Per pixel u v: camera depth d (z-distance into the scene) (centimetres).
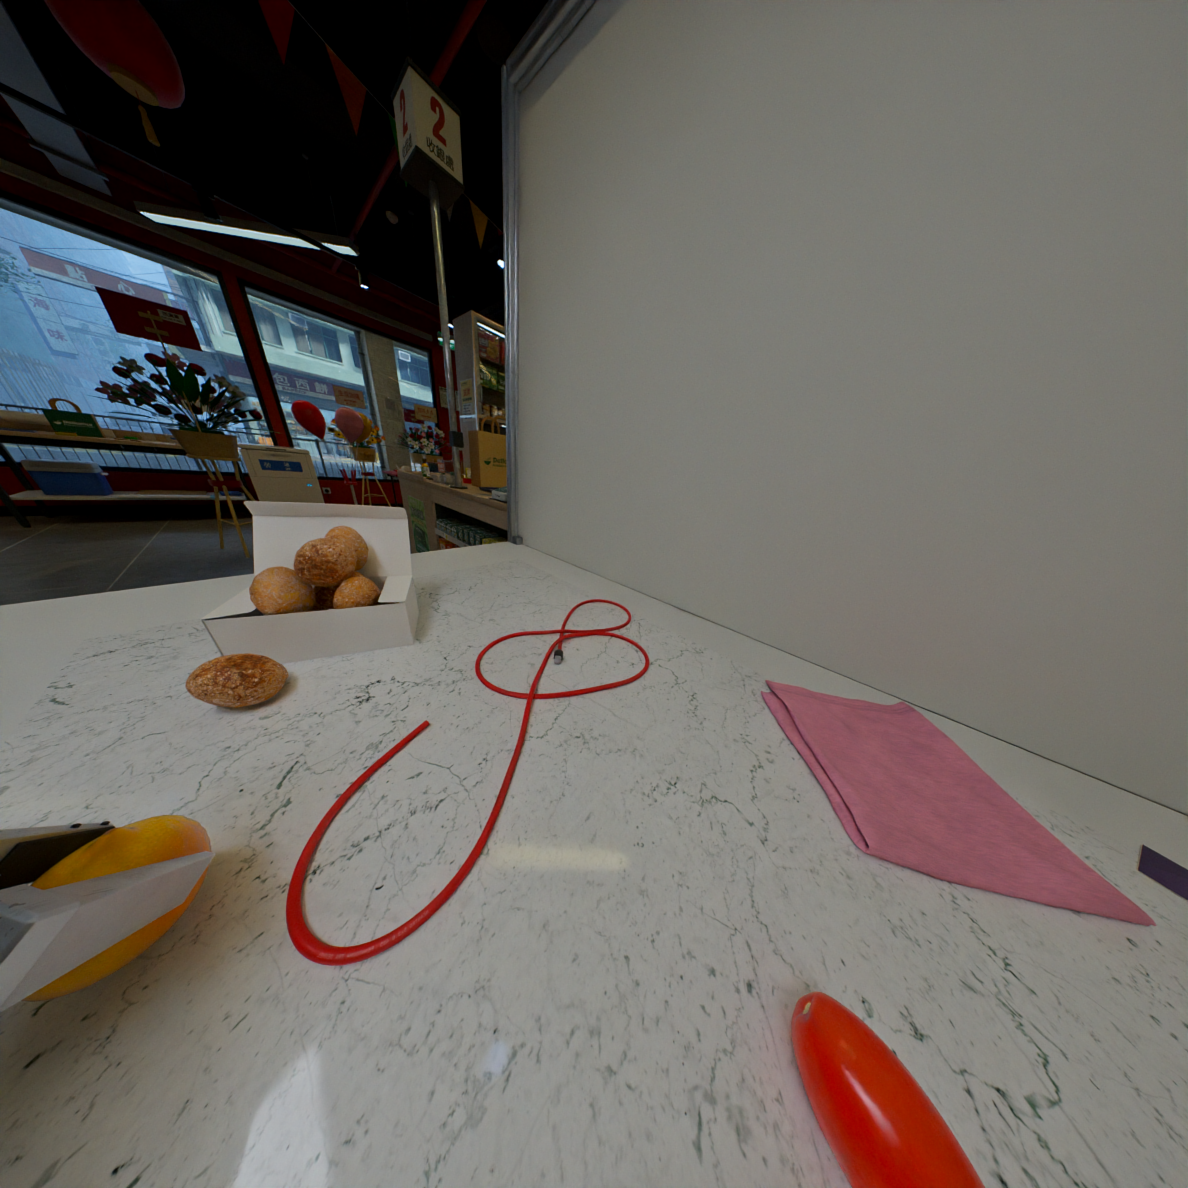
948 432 34.0
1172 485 26.4
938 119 29.6
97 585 171.2
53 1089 11.8
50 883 12.5
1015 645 34.6
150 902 12.8
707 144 42.1
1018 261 28.6
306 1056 13.1
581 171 55.4
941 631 38.4
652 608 63.3
